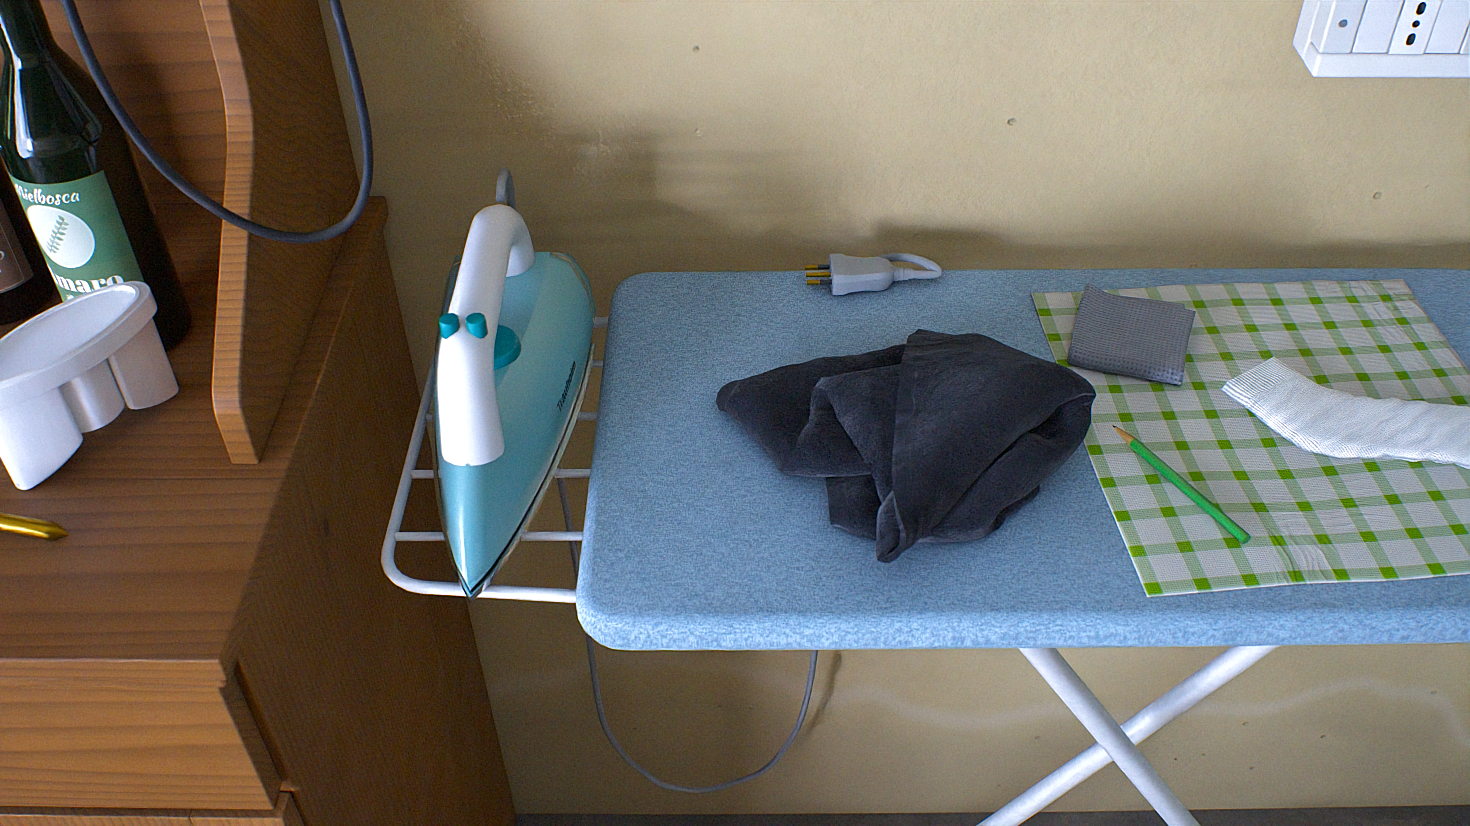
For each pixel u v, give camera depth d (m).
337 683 0.931
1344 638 0.775
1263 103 0.983
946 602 0.778
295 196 0.881
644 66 0.967
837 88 0.978
